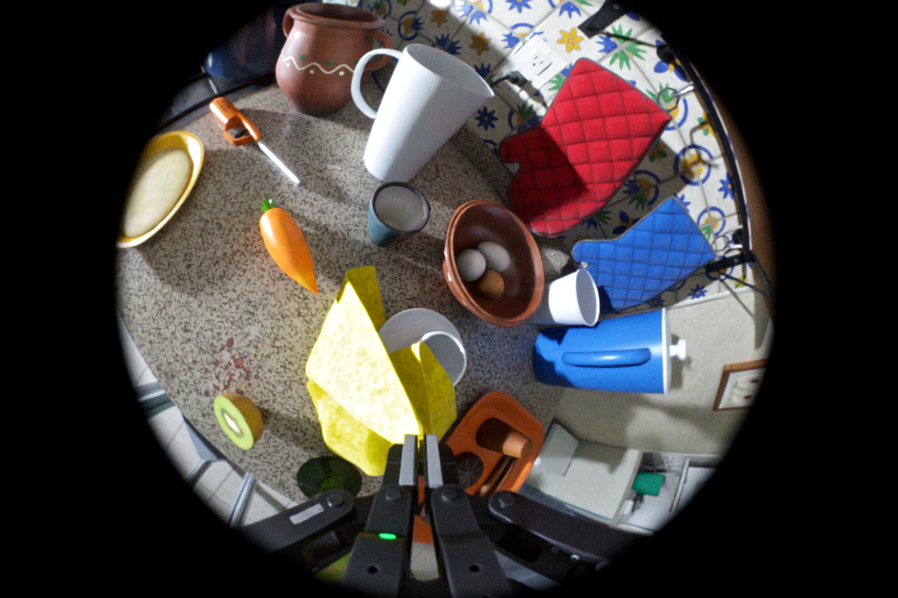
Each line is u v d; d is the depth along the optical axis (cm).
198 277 14.1
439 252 31.1
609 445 110.8
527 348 36.0
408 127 19.8
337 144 26.3
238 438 10.8
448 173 36.0
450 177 36.0
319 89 18.4
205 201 15.2
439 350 24.3
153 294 10.1
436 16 19.8
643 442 78.2
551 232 34.4
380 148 23.5
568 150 23.2
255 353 16.5
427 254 30.0
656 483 59.2
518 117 29.5
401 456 7.4
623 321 25.1
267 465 13.1
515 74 21.7
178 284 12.4
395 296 26.3
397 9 20.0
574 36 14.4
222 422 10.8
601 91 15.0
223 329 15.0
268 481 12.3
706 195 16.9
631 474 77.9
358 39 14.7
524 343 35.9
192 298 13.3
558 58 18.3
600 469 98.7
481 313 23.5
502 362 32.4
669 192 21.6
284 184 21.4
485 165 38.9
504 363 32.6
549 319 31.7
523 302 30.4
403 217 26.2
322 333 19.1
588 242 31.6
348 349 16.8
